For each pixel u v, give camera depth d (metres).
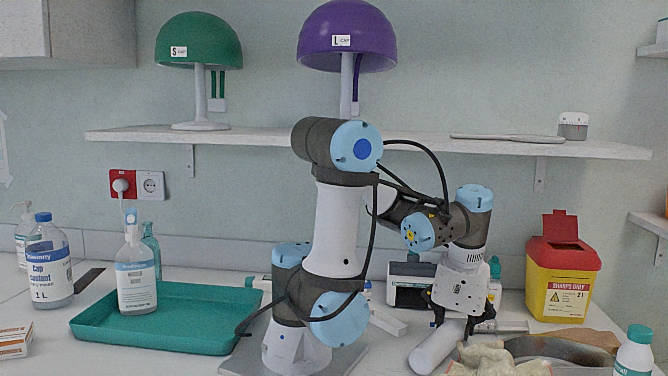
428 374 0.773
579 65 1.051
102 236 1.282
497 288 0.998
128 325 0.923
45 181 1.295
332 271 0.629
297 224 1.219
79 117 1.242
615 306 1.151
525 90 1.078
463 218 0.722
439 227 0.701
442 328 0.849
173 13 1.152
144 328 0.913
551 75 1.064
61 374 0.750
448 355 0.847
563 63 1.055
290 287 0.701
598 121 1.070
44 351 0.817
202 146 1.211
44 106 1.249
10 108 1.265
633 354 0.638
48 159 1.280
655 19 1.008
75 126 1.249
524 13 1.045
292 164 1.189
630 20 1.016
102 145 1.249
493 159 1.120
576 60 1.050
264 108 1.169
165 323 0.938
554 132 1.088
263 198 1.217
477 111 1.103
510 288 1.158
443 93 1.105
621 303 1.147
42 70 1.229
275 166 1.196
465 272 0.791
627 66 1.037
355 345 0.852
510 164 1.117
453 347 0.829
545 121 1.086
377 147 0.612
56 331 0.891
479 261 0.783
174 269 1.247
